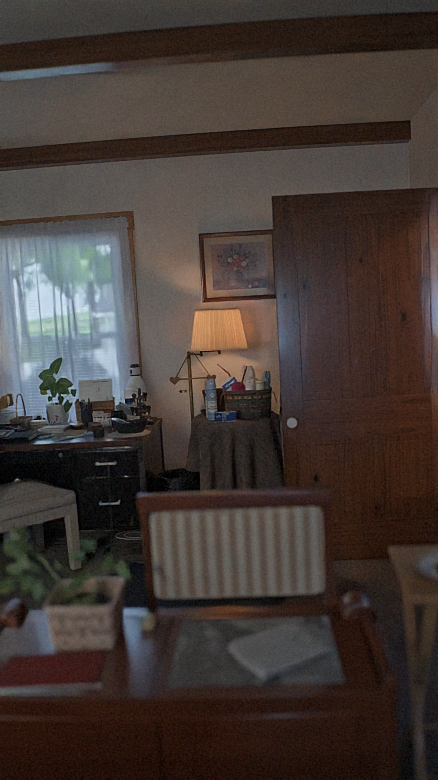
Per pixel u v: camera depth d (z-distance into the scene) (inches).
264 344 160.02
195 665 61.89
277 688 57.32
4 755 59.30
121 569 68.86
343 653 62.74
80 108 128.77
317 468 128.42
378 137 149.21
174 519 73.03
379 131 149.03
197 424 143.67
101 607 65.13
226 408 146.22
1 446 133.01
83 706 58.48
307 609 72.99
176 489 141.43
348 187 154.38
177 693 57.37
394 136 149.01
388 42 93.84
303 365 126.16
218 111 136.12
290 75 117.36
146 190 156.70
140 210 157.37
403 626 101.81
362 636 65.89
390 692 56.27
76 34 95.26
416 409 125.94
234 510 72.87
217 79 117.58
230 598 116.11
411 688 65.07
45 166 155.99
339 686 57.00
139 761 58.67
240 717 57.64
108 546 146.29
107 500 134.26
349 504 129.03
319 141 149.97
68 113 131.30
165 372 162.04
